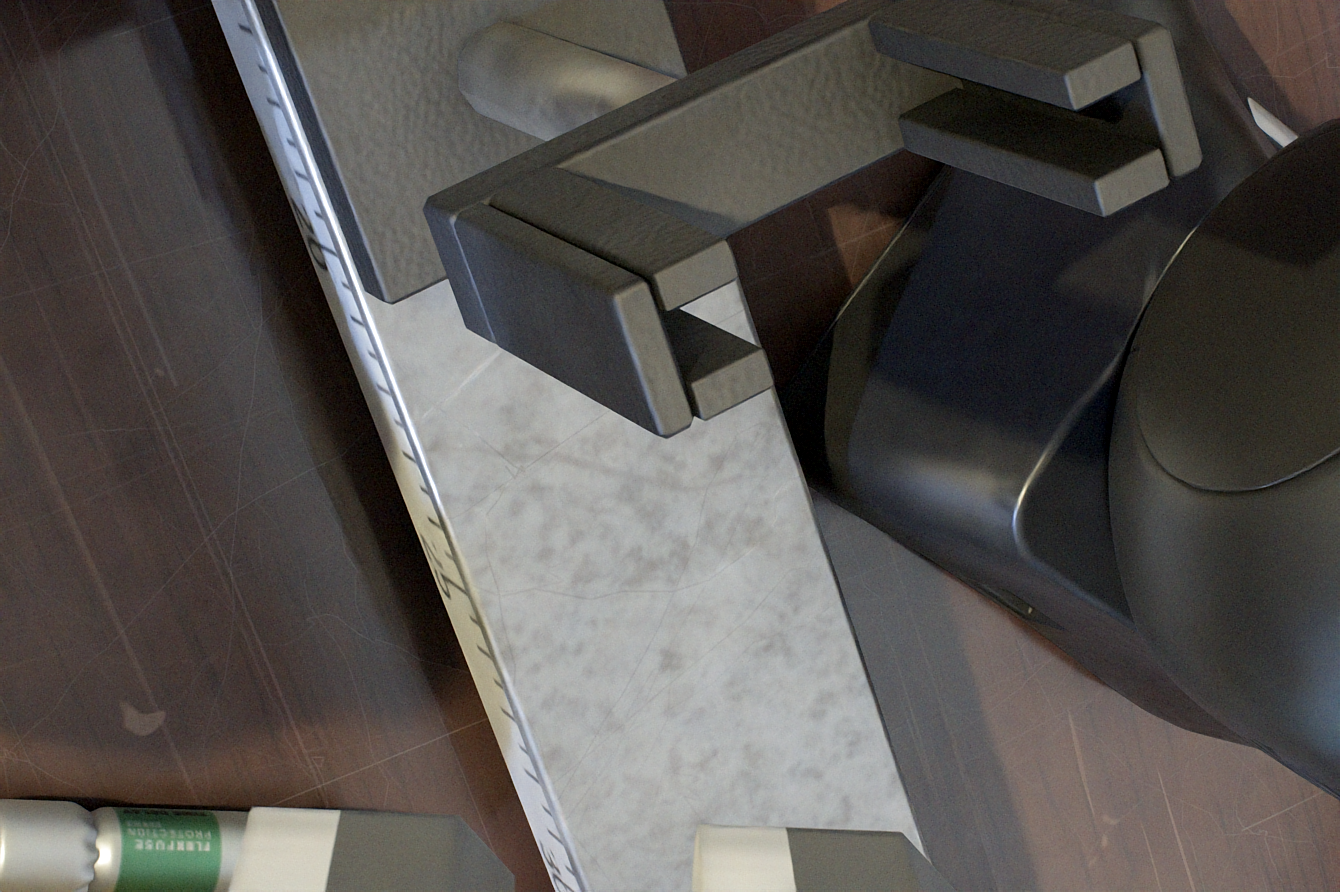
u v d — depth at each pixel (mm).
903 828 467
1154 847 525
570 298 311
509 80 385
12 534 427
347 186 397
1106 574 436
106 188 421
